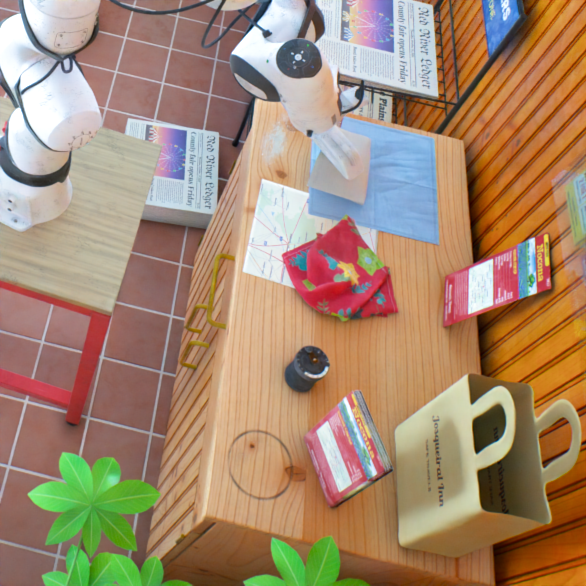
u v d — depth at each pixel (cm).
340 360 133.4
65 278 146.3
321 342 135.0
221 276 165.8
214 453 122.0
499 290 131.4
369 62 178.6
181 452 161.1
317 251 143.3
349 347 135.0
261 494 119.1
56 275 146.5
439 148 163.5
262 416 126.2
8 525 182.5
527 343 126.6
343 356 133.9
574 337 114.6
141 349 211.7
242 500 118.3
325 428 117.0
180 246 231.7
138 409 202.1
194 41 281.1
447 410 111.3
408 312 140.2
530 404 107.0
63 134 122.1
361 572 128.5
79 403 184.0
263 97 134.6
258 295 138.9
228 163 251.4
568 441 110.0
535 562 110.4
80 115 121.9
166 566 157.3
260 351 132.8
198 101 265.0
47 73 121.4
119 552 181.8
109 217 155.1
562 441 111.3
